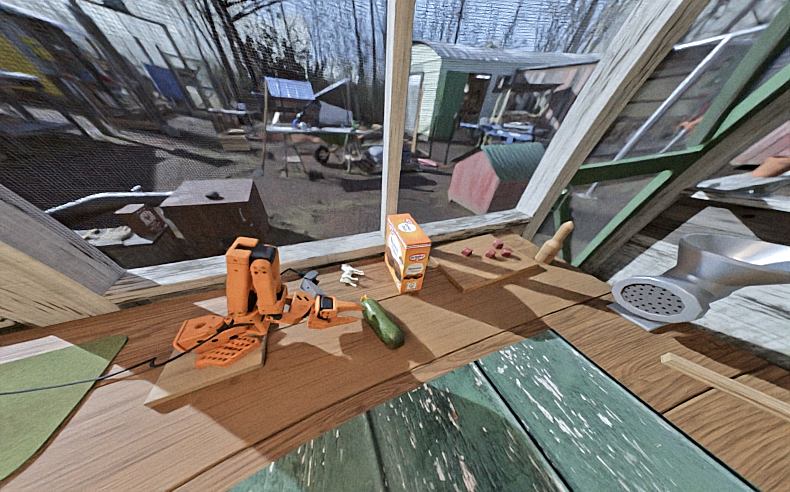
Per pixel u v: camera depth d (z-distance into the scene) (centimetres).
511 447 33.7
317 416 35.0
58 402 37.3
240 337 41.7
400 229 51.3
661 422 38.7
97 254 50.2
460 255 69.4
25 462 33.1
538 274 66.6
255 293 39.8
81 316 50.0
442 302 55.2
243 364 39.3
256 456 31.7
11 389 39.1
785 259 44.6
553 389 40.3
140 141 490.5
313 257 62.2
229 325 36.1
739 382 45.7
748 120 113.6
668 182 127.6
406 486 30.0
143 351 42.9
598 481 32.5
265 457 31.6
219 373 38.2
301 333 46.1
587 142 75.7
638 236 148.2
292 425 34.2
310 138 668.3
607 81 67.5
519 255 71.1
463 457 32.4
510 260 68.6
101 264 50.4
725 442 38.3
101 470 31.9
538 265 70.3
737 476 35.6
